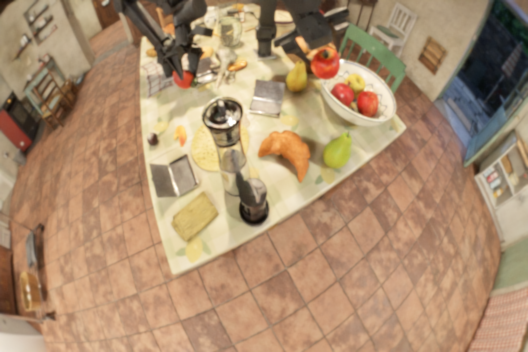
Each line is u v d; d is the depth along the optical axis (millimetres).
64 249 888
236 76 616
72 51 1786
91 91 1901
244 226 379
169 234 362
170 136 488
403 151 1426
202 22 890
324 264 1010
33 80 1230
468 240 946
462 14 819
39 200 1049
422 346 602
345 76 581
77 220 1037
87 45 2146
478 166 1348
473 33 805
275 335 810
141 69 678
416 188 1243
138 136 1456
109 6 3292
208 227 375
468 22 796
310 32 233
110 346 613
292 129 503
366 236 1082
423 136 1536
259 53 661
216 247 356
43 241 854
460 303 674
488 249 827
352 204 1194
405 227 1092
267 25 537
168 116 526
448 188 1232
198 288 930
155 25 468
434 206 1154
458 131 1652
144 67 682
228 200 405
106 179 1241
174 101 558
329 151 411
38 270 687
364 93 491
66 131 1537
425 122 1650
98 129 1518
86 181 1220
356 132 506
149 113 535
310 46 245
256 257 1036
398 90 1893
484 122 1940
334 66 338
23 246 722
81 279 811
